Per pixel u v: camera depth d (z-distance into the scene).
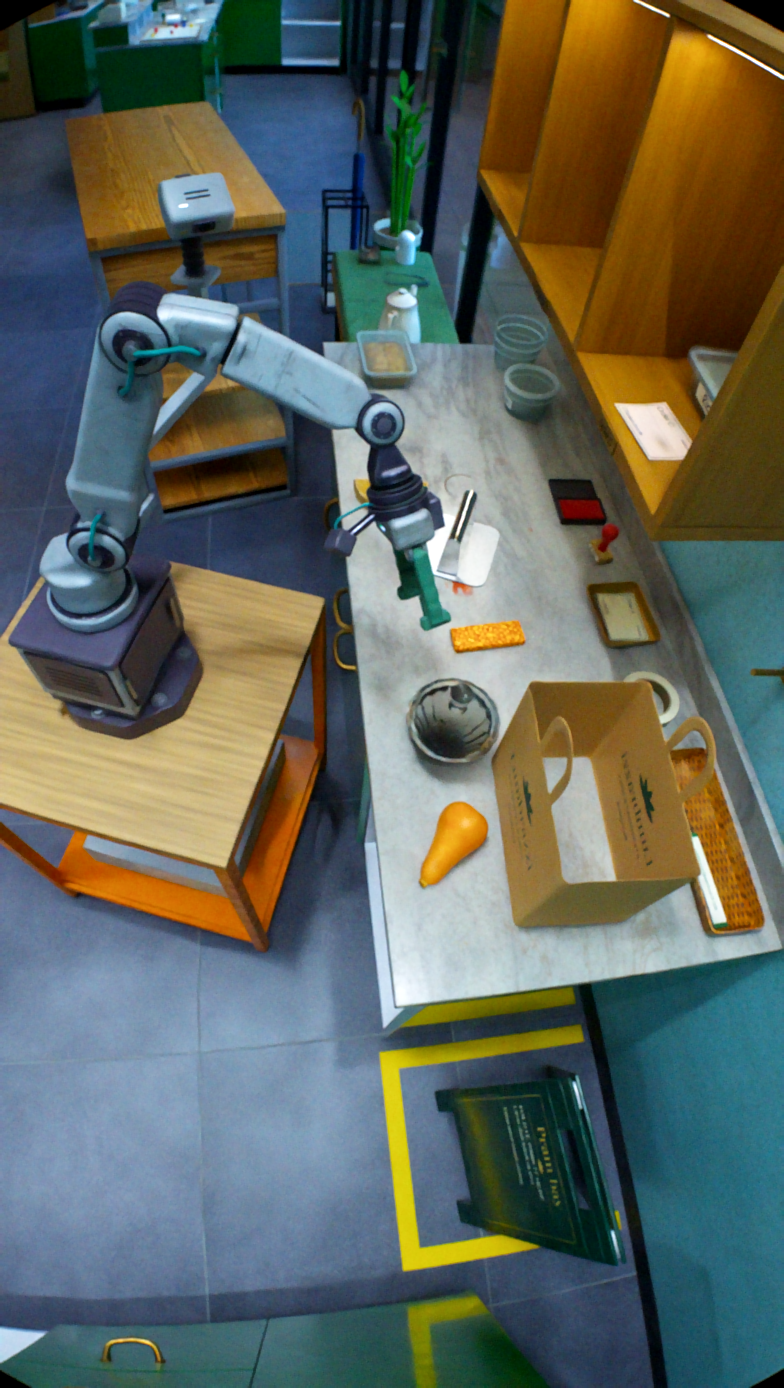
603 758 0.937
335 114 4.691
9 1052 1.441
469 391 1.425
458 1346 0.936
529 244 0.968
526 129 1.066
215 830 0.997
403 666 1.042
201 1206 1.324
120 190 1.600
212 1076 1.462
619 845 0.883
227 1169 1.367
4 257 3.234
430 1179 1.389
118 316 0.549
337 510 1.631
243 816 1.012
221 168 1.704
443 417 1.370
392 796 0.929
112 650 0.892
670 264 0.719
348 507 1.212
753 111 0.569
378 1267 1.292
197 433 2.184
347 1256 1.298
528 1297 1.276
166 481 2.323
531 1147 1.093
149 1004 1.529
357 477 1.254
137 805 1.006
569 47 0.733
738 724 0.969
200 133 1.854
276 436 2.204
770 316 0.466
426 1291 1.273
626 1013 1.377
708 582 1.021
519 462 1.315
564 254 0.961
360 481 1.210
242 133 4.347
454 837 0.847
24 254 3.255
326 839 1.773
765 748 0.910
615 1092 1.436
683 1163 1.141
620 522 1.251
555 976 0.822
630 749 0.853
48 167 3.915
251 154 4.125
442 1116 1.459
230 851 0.982
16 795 0.997
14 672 1.106
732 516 0.657
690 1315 1.077
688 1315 1.085
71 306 2.994
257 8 4.711
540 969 0.825
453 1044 1.540
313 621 1.211
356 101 2.466
